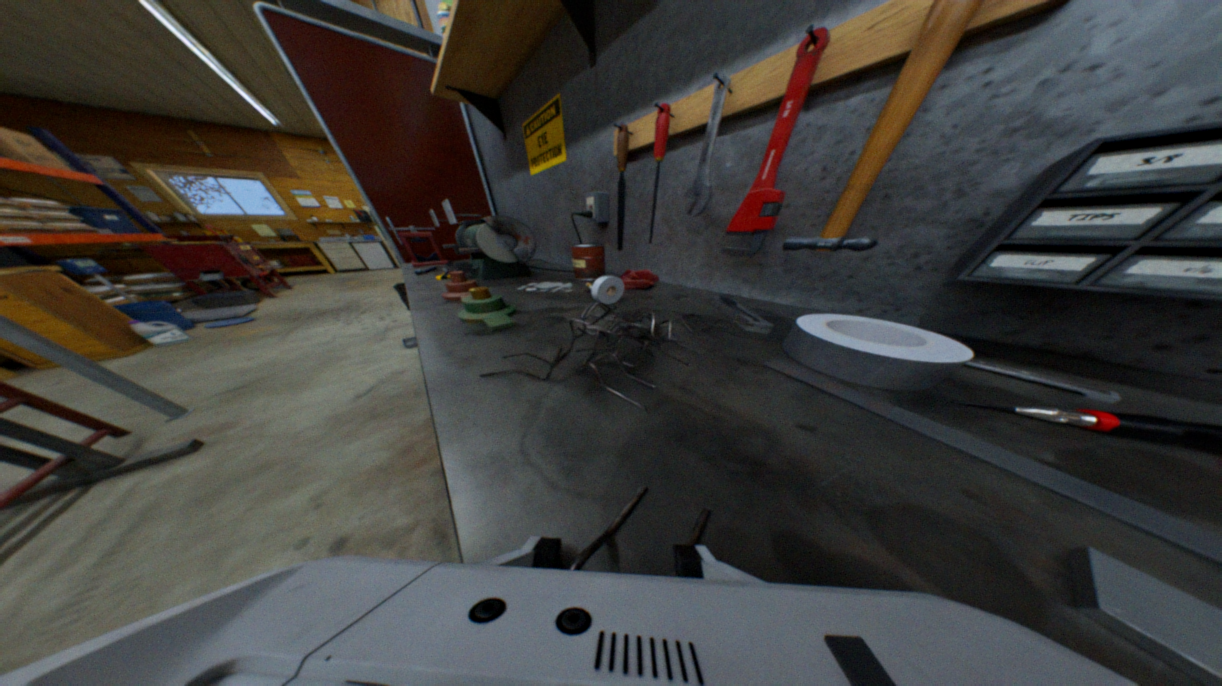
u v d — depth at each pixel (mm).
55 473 807
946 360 197
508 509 131
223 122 4046
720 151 455
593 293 466
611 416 195
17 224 1966
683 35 423
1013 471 144
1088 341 267
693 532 117
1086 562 103
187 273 2842
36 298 1493
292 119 3976
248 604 53
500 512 129
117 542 689
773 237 449
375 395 1301
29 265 3734
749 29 361
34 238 1986
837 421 187
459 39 650
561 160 811
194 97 3304
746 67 380
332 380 1441
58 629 537
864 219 354
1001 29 235
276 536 697
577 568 89
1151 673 80
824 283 420
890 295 366
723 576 84
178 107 3552
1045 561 107
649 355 289
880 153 286
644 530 121
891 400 209
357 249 5459
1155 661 83
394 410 1188
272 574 62
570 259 1046
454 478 148
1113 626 88
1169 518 120
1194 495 133
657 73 480
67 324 1580
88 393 1352
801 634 51
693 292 577
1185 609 89
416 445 990
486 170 1331
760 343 316
